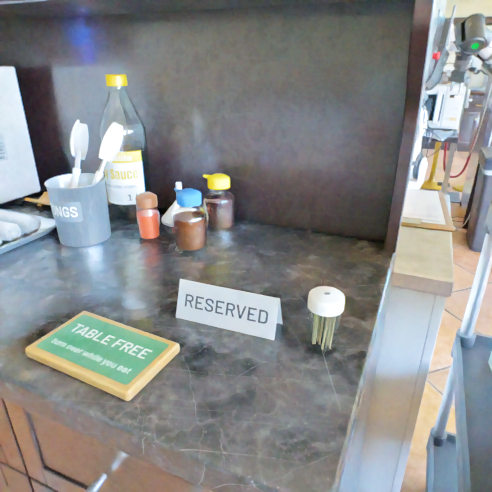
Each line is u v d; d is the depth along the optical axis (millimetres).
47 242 668
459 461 687
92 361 385
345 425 331
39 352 397
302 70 620
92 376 367
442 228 910
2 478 532
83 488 449
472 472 672
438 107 2572
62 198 614
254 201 740
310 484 285
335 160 652
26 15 728
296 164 681
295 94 638
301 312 482
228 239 681
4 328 451
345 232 692
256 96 665
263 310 435
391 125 599
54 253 629
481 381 865
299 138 662
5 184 813
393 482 928
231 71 666
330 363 400
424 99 2060
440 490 991
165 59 705
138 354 394
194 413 342
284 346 424
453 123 2604
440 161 5095
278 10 602
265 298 434
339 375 384
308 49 606
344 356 409
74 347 404
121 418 337
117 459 400
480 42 1835
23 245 657
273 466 297
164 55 703
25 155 843
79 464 437
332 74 605
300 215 714
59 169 911
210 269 582
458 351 919
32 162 861
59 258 613
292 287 536
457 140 2421
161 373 386
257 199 736
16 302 500
